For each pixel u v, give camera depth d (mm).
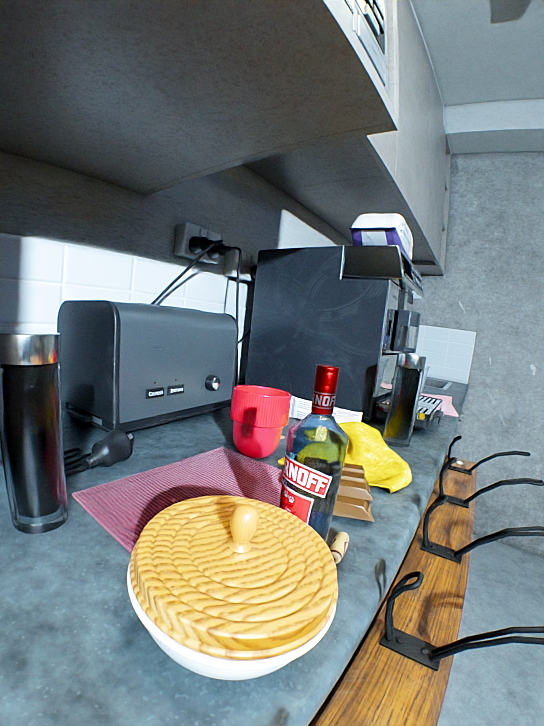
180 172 519
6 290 473
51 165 478
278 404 409
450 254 1678
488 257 1546
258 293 810
